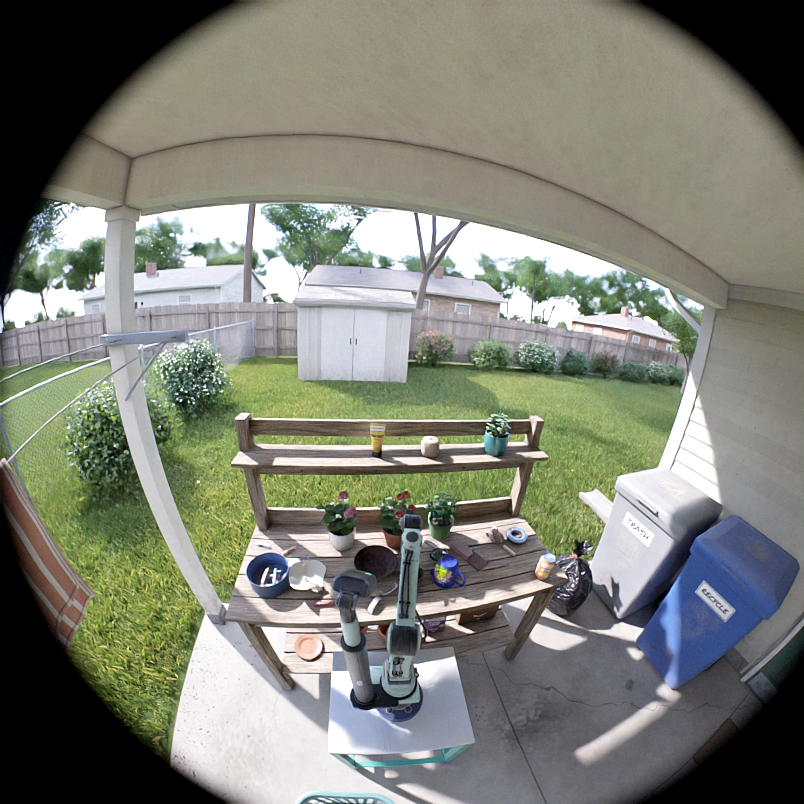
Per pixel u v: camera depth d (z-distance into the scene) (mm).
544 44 284
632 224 1036
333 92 476
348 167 745
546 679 1212
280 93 443
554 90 415
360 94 495
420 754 811
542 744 839
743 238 723
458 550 1209
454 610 928
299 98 479
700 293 1280
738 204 539
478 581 1064
